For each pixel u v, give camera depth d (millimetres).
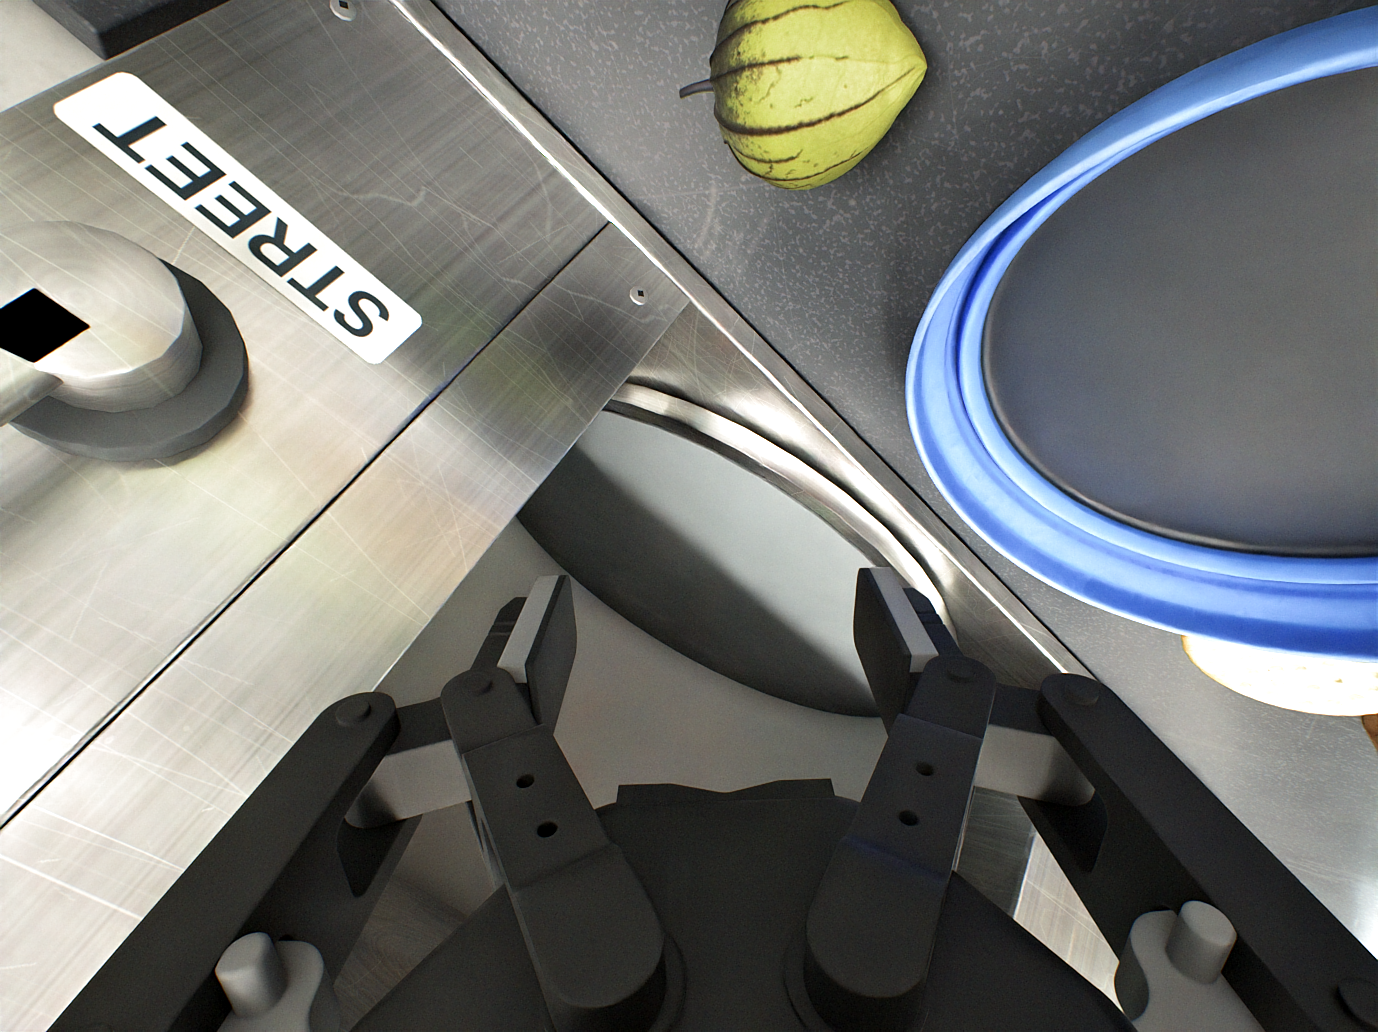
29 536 142
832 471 285
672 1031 65
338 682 166
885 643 133
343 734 103
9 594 139
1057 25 143
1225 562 223
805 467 284
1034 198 140
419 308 193
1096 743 99
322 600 167
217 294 168
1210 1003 73
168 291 134
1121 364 191
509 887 75
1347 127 132
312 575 167
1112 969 297
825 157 150
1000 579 310
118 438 143
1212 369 178
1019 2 143
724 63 143
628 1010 61
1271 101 134
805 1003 66
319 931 89
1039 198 139
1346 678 228
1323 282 152
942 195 183
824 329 243
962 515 233
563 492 408
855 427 277
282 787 93
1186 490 215
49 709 139
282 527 166
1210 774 355
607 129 221
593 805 506
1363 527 196
